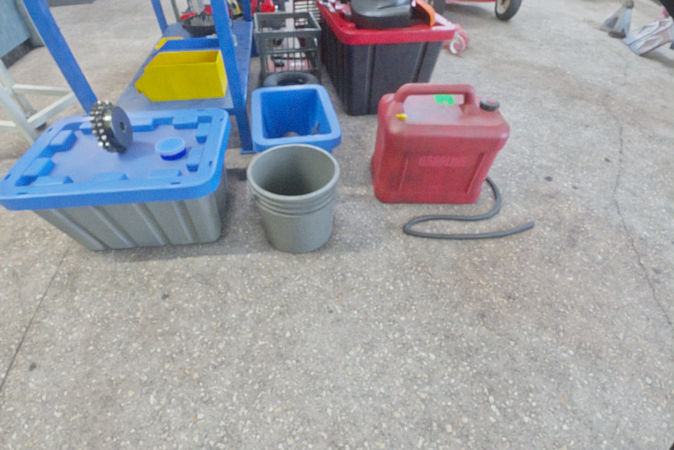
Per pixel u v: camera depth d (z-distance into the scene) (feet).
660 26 7.055
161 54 3.755
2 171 3.857
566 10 9.709
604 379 2.282
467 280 2.852
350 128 4.597
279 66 5.249
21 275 2.827
